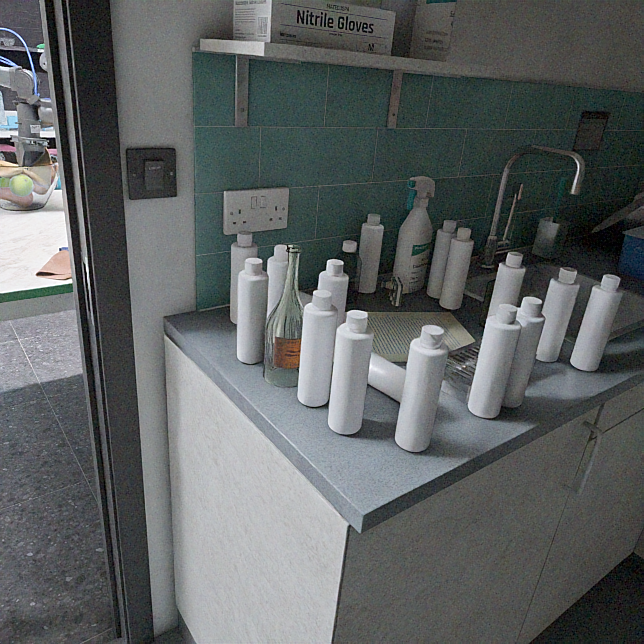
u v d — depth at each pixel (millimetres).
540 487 1023
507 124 1475
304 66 1053
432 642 1003
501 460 873
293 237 1196
